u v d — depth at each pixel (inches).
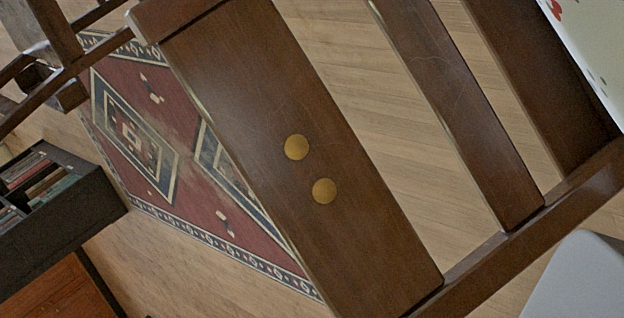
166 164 162.81
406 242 34.22
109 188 204.63
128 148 175.97
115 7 118.14
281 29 32.47
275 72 32.48
